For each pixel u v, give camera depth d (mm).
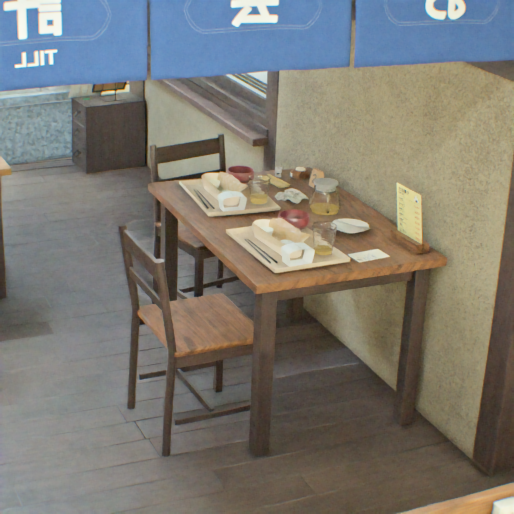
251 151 5436
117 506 3584
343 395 4347
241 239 3948
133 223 6030
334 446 3991
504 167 3543
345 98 4479
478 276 3761
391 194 4238
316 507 3628
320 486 3747
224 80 5804
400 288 4264
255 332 3755
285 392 4353
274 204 4274
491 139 3589
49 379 4366
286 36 2936
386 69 4150
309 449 3968
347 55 3034
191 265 5513
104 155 6806
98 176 6766
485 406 3803
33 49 2664
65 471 3761
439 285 4000
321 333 4857
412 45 3110
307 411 4221
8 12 2604
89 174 6796
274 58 2946
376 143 4294
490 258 3682
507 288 3602
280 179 4618
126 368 4484
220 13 2834
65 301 5058
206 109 5687
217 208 4240
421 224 4064
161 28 2784
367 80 4294
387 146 4219
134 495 3648
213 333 3878
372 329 4514
